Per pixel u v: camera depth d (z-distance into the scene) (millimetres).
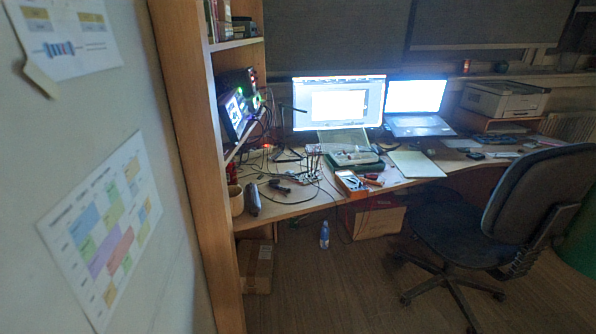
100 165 406
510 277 1128
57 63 330
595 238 1597
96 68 411
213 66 1403
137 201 515
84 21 389
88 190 375
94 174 390
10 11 270
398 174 1348
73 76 358
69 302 327
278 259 1814
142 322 509
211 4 737
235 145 1004
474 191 1917
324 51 1821
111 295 413
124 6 517
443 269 1526
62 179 328
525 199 927
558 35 1967
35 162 290
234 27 1177
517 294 1560
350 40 1811
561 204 936
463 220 1428
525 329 1380
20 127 274
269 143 1727
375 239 1975
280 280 1663
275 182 1271
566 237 1762
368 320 1430
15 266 259
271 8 1672
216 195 880
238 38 1101
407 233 2029
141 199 532
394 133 1537
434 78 1596
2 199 251
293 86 1536
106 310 398
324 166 1434
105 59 436
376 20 1775
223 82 1290
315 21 1733
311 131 1644
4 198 253
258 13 1320
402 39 1849
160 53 674
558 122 2235
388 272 1709
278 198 1169
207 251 982
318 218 2199
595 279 1640
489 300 1528
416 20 1803
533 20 1897
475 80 2037
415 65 2137
